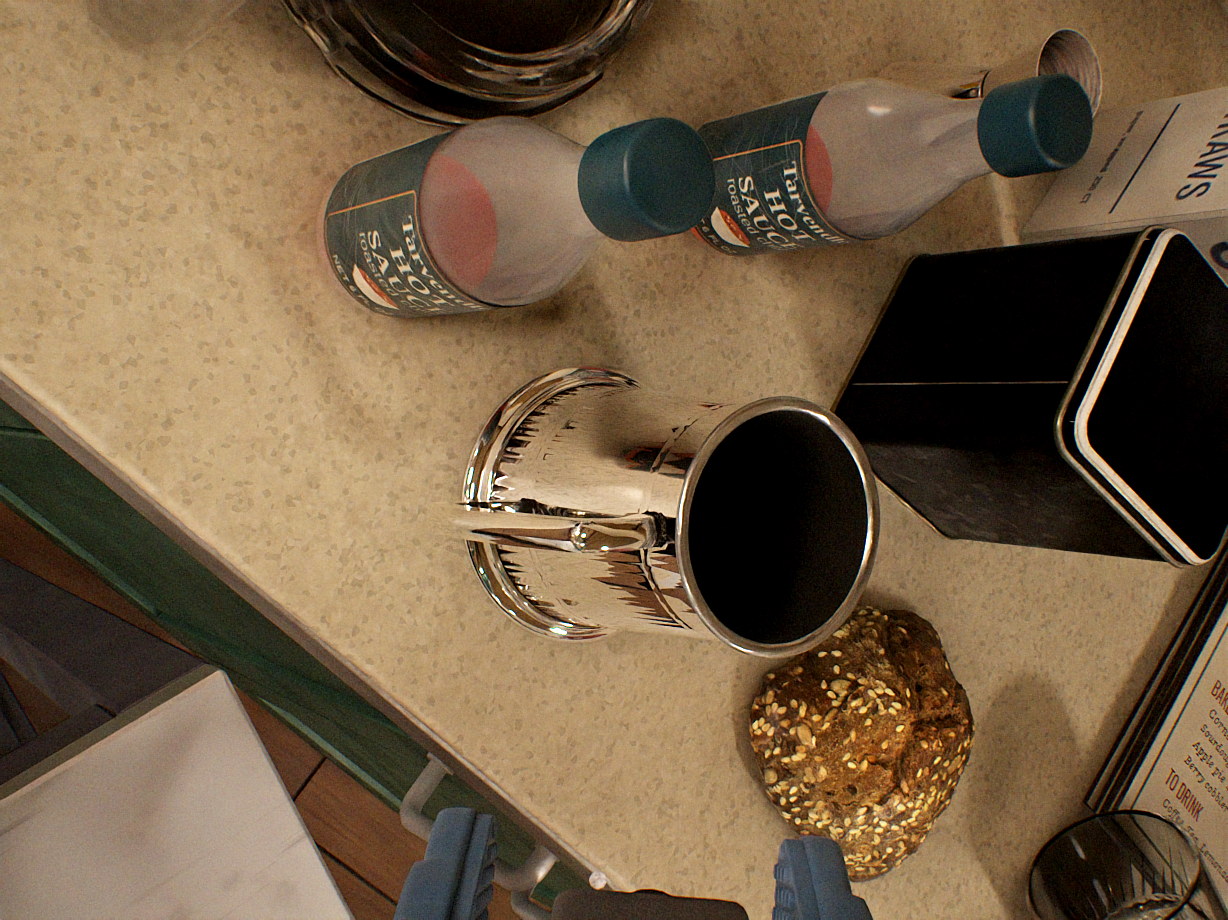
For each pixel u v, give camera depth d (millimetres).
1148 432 527
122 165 450
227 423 472
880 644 609
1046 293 557
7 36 430
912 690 605
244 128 471
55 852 414
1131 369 520
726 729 594
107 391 451
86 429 448
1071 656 714
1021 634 692
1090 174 671
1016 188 676
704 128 550
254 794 446
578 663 553
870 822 596
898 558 644
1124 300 523
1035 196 683
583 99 542
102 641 520
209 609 944
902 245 637
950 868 672
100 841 421
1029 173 442
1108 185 655
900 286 632
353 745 1049
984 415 544
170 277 460
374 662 505
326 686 895
